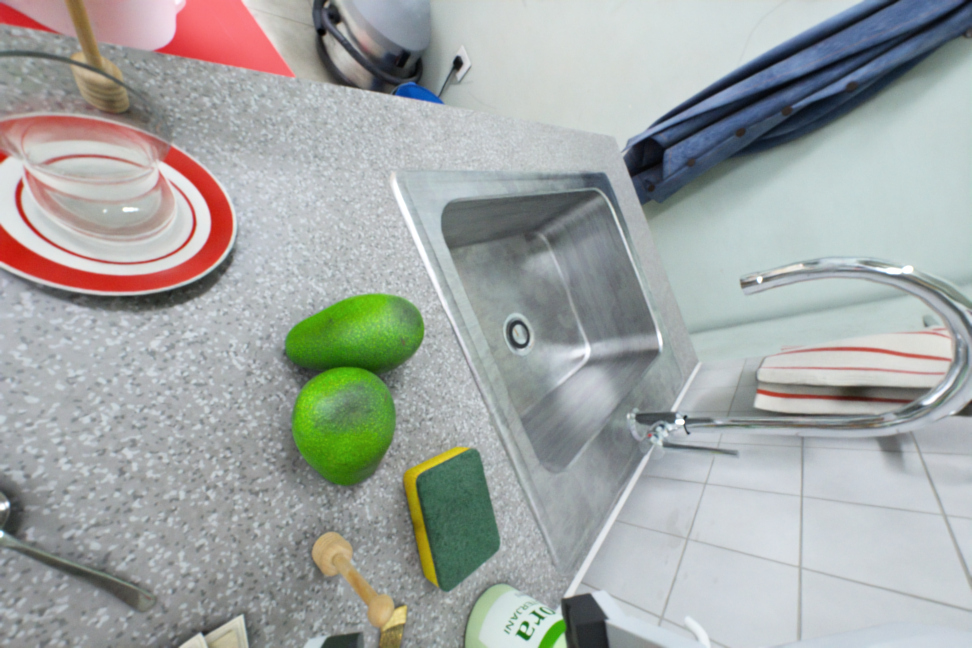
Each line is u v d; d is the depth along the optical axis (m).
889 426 0.335
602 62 1.004
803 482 0.392
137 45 0.366
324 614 0.225
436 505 0.261
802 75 0.669
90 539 0.169
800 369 0.467
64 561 0.158
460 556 0.265
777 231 0.868
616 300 0.735
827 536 0.325
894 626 0.063
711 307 1.031
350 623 0.234
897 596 0.262
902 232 0.730
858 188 0.751
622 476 0.490
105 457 0.178
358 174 0.315
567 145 0.612
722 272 0.981
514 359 0.636
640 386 0.590
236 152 0.251
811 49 0.635
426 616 0.268
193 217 0.218
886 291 0.776
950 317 0.287
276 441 0.229
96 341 0.185
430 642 0.266
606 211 0.687
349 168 0.310
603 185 0.673
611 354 0.761
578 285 0.781
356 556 0.245
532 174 0.506
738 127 0.734
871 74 0.604
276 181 0.265
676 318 0.789
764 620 0.281
